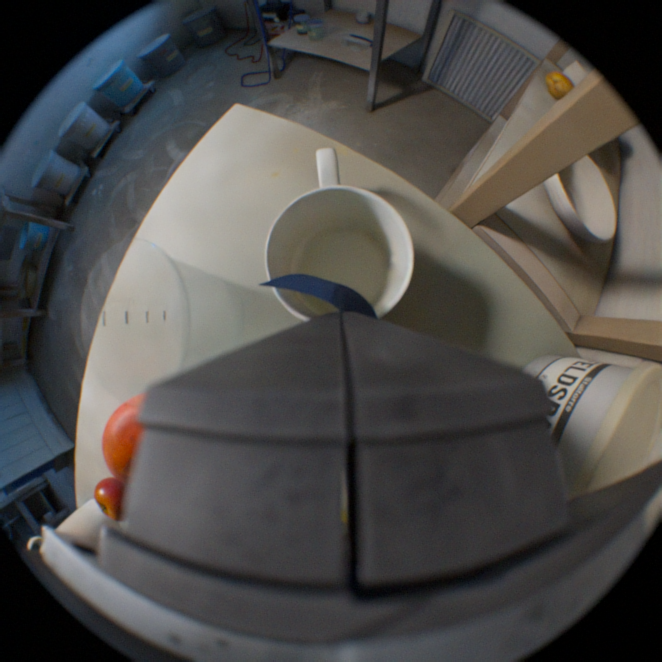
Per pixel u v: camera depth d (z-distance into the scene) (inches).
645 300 6.00
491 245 10.61
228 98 39.84
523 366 8.30
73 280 46.62
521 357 8.28
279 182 8.15
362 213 6.52
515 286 8.03
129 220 44.07
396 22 23.32
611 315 8.65
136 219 43.97
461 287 8.19
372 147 40.17
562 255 9.81
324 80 38.43
